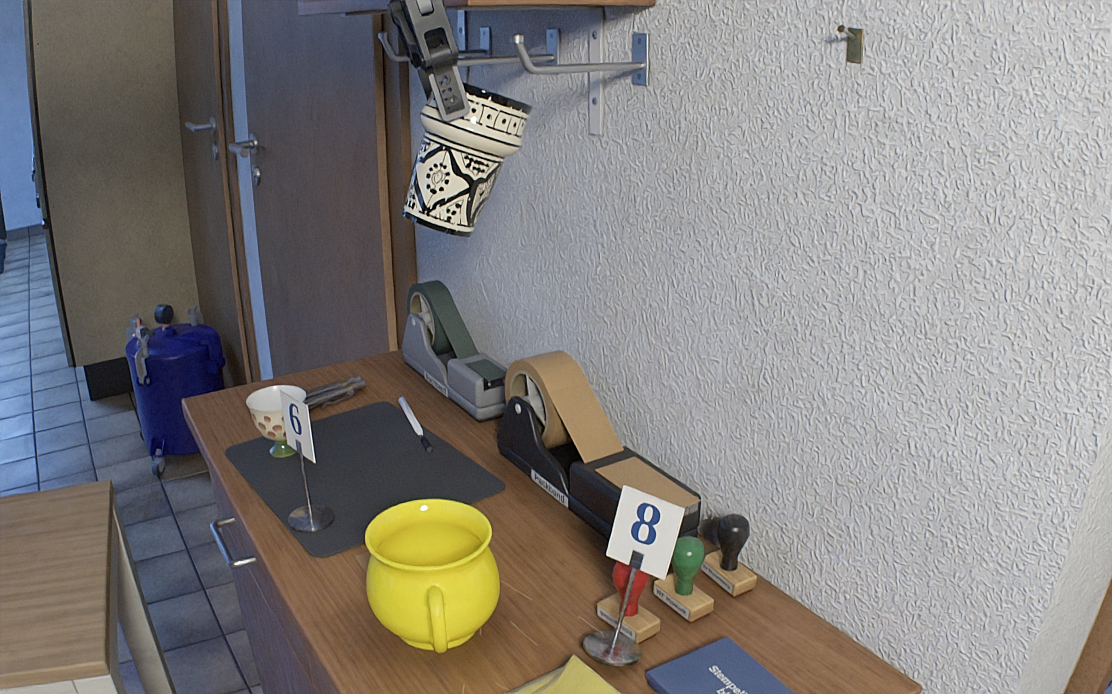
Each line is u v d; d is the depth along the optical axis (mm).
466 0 664
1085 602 595
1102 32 416
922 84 544
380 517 711
